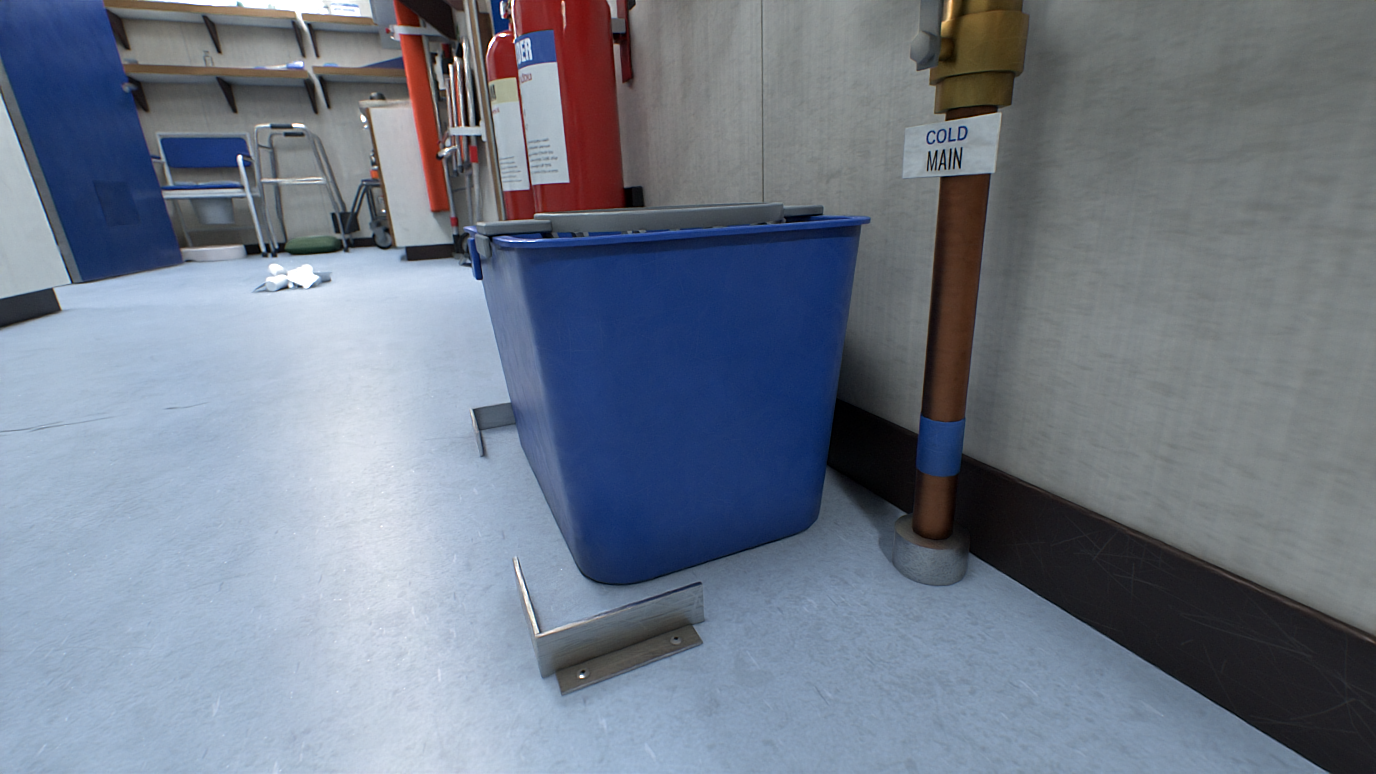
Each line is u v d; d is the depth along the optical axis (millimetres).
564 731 315
